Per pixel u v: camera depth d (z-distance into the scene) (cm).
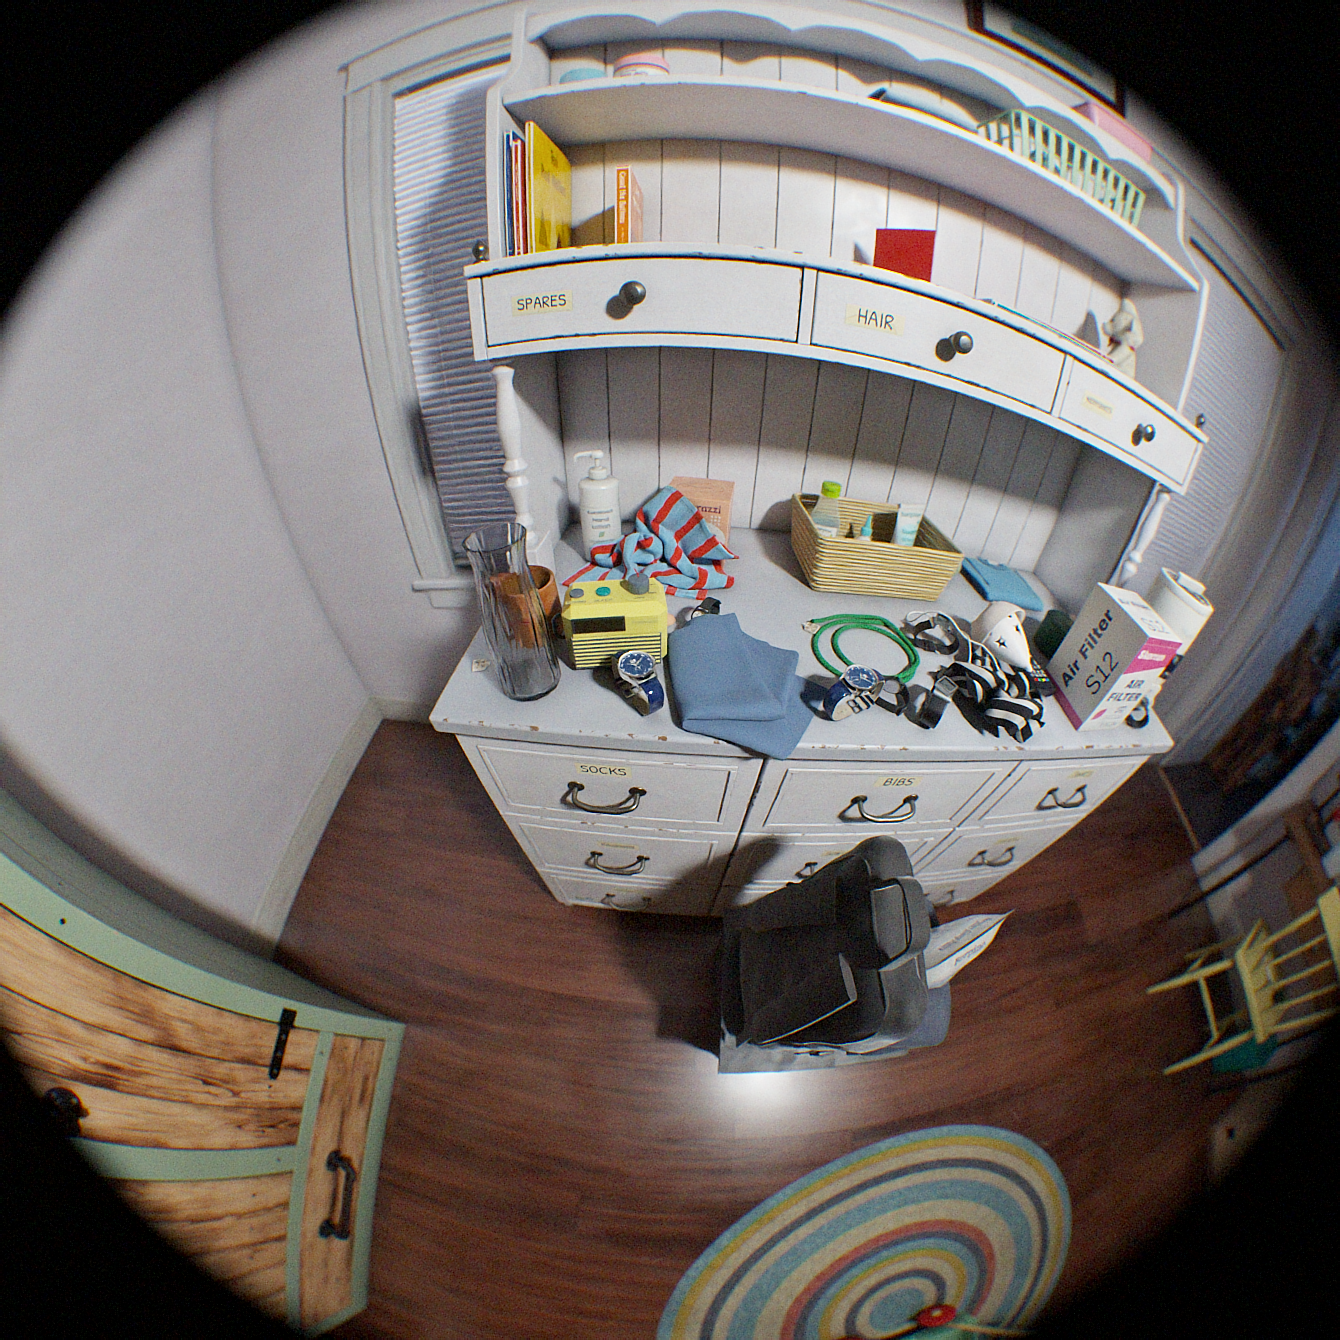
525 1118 69.2
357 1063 59.9
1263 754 87.4
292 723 113.0
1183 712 116.7
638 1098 75.8
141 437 42.2
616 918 113.1
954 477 72.0
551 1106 72.6
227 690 85.2
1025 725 44.7
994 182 23.7
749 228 45.2
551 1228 45.7
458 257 56.3
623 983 99.3
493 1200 49.7
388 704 157.6
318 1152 35.4
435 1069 75.3
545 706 50.9
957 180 27.9
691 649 55.4
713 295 36.0
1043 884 108.7
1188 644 37.8
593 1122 70.3
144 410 40.0
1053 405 36.2
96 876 29.8
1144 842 110.0
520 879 120.3
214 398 60.0
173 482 56.2
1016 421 60.2
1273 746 84.3
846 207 39.5
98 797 40.2
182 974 27.8
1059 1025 71.5
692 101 22.5
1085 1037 64.9
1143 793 127.8
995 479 70.1
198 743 74.1
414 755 152.0
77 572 33.9
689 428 73.0
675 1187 57.1
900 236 36.7
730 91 19.6
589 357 64.0
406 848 124.0
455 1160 56.6
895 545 61.2
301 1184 25.8
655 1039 88.0
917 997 30.1
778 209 42.0
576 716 49.8
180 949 33.4
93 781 39.4
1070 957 86.9
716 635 56.5
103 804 41.3
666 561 72.6
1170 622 38.9
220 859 76.8
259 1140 24.7
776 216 43.2
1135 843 111.0
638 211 40.1
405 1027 82.5
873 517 77.1
